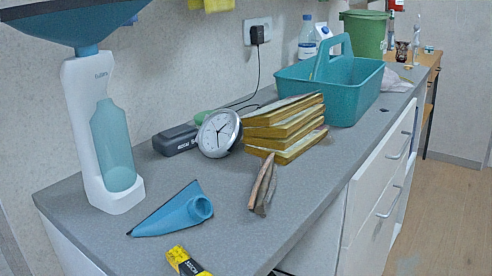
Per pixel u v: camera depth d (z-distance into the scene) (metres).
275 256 0.454
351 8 1.700
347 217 0.711
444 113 2.314
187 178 0.642
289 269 0.865
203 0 0.776
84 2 0.429
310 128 0.731
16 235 0.583
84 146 0.519
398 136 0.947
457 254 1.534
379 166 0.812
